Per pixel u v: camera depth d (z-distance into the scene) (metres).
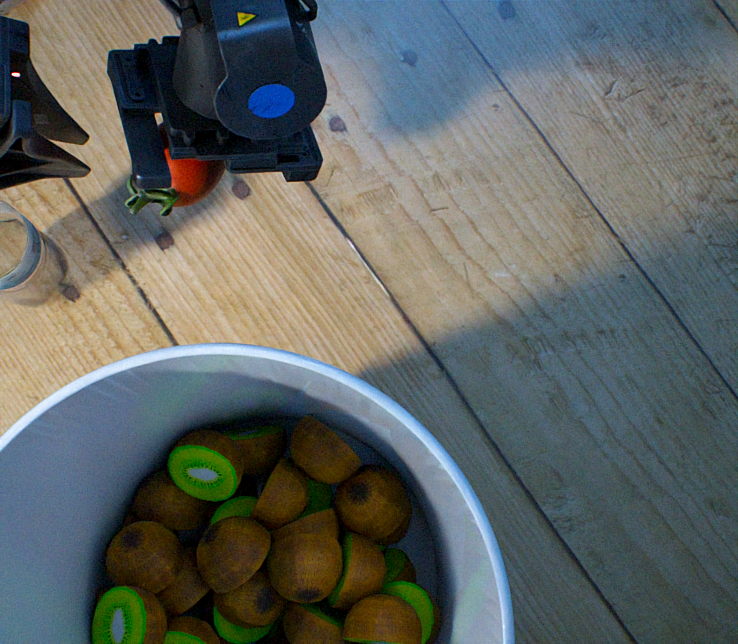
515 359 0.900
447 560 0.764
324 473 0.790
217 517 0.820
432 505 0.742
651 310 0.906
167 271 0.910
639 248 0.914
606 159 0.924
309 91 0.544
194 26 0.590
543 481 0.886
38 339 0.902
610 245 0.914
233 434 0.845
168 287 0.908
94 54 0.936
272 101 0.544
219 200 0.919
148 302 0.906
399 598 0.762
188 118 0.632
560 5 0.944
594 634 0.869
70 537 0.723
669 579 0.876
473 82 0.934
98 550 0.797
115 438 0.680
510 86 0.933
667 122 0.929
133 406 0.633
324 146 0.925
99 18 0.941
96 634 0.756
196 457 0.788
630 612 0.872
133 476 0.801
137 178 0.629
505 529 0.881
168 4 0.568
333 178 0.921
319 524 0.790
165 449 0.816
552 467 0.888
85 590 0.774
